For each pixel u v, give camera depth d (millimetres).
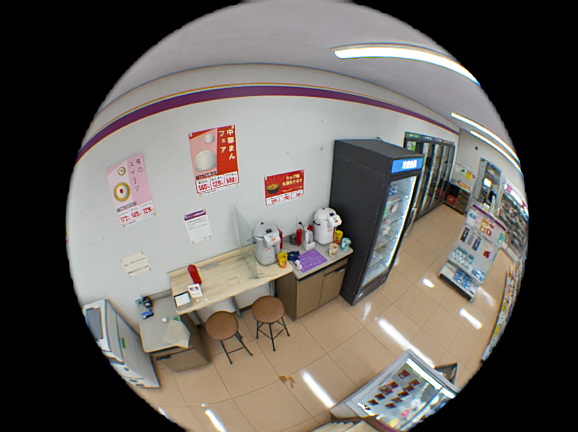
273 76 1295
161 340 1248
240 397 1456
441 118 3115
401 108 2264
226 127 1341
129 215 1178
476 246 2154
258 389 1573
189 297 1458
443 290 2601
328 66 1281
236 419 1184
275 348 2033
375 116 2087
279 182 1854
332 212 2052
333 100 1697
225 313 1714
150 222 1323
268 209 1935
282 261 1784
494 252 1823
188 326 1682
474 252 2352
